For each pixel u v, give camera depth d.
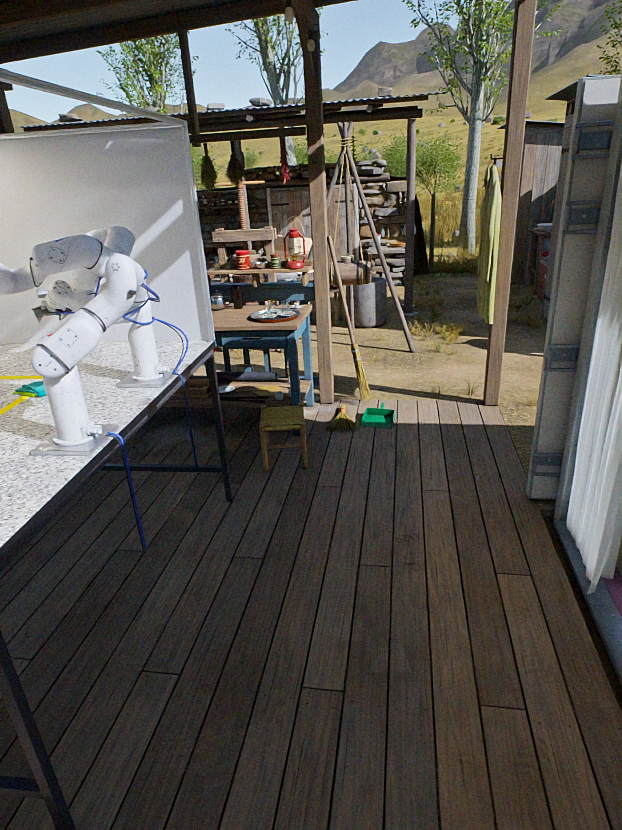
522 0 2.952
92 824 1.463
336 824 1.432
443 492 2.893
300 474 3.151
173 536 2.655
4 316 2.681
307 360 3.932
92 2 2.762
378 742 1.633
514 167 3.283
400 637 2.000
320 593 2.258
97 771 1.596
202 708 1.770
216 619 2.131
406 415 3.848
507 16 9.285
